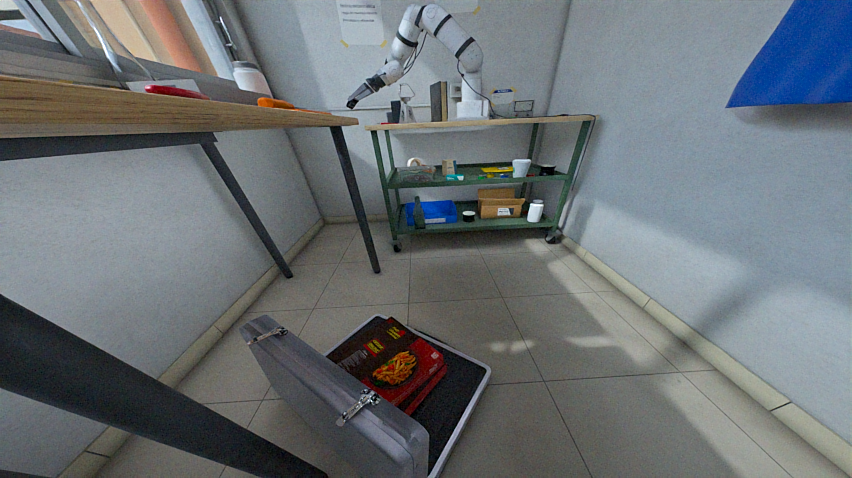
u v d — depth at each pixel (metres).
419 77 1.375
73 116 0.146
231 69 1.184
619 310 0.947
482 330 0.885
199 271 0.856
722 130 0.656
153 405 0.216
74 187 0.568
